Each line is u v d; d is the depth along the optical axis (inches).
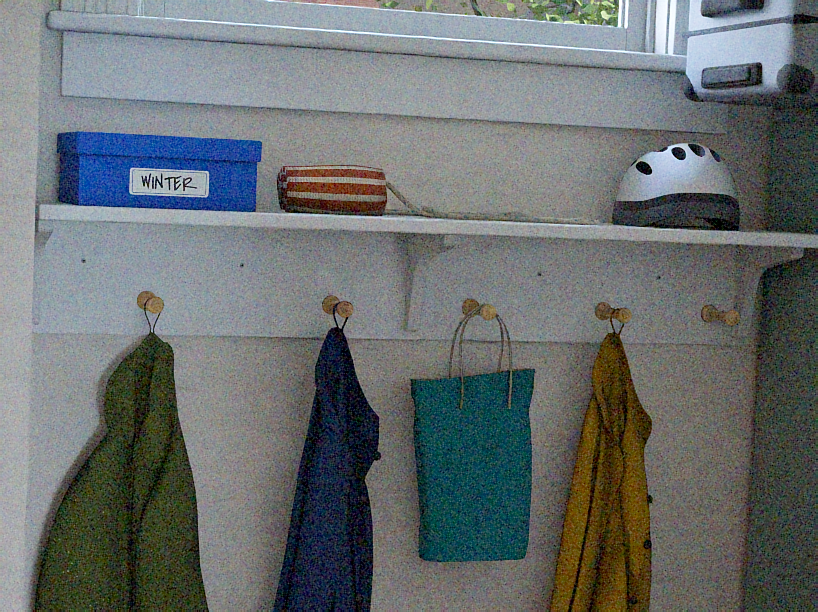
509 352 110.90
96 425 107.33
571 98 114.22
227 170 99.26
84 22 103.23
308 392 111.21
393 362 112.75
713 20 109.33
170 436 104.92
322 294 110.15
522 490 111.43
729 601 121.52
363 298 110.98
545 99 113.68
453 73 111.66
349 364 108.69
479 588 115.82
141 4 107.81
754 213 119.68
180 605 105.34
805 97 102.71
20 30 83.46
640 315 116.87
